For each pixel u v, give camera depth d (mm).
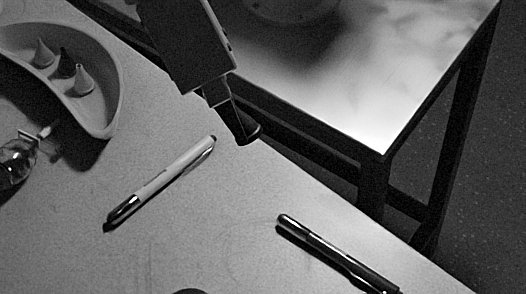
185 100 952
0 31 972
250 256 846
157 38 611
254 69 1068
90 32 961
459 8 1117
